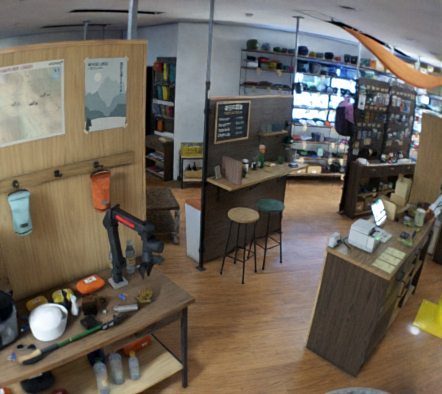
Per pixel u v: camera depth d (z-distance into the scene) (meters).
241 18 4.394
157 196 4.177
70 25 4.918
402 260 2.233
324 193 5.971
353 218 5.026
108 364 2.121
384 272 2.093
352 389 1.254
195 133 5.883
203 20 4.924
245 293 3.342
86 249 2.067
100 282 1.977
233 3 3.173
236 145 3.505
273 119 3.798
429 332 2.747
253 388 2.298
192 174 5.796
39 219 1.789
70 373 1.989
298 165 3.891
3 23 3.240
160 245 1.837
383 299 2.100
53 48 1.558
